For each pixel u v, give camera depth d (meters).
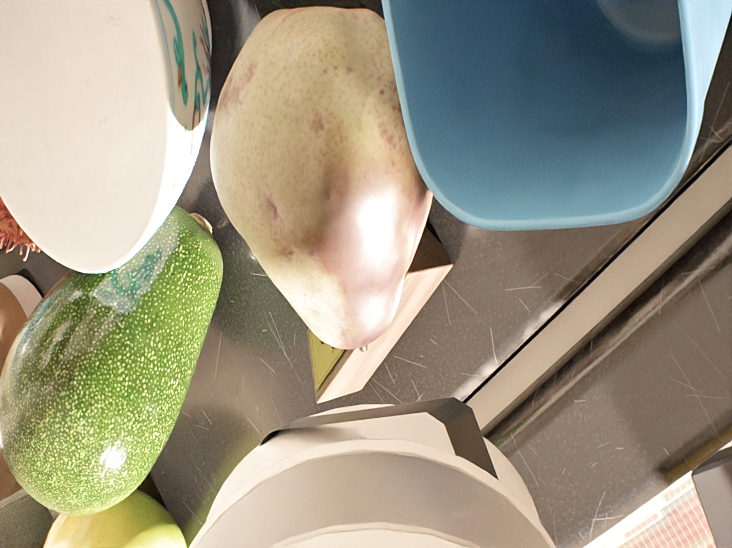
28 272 0.482
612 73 0.237
